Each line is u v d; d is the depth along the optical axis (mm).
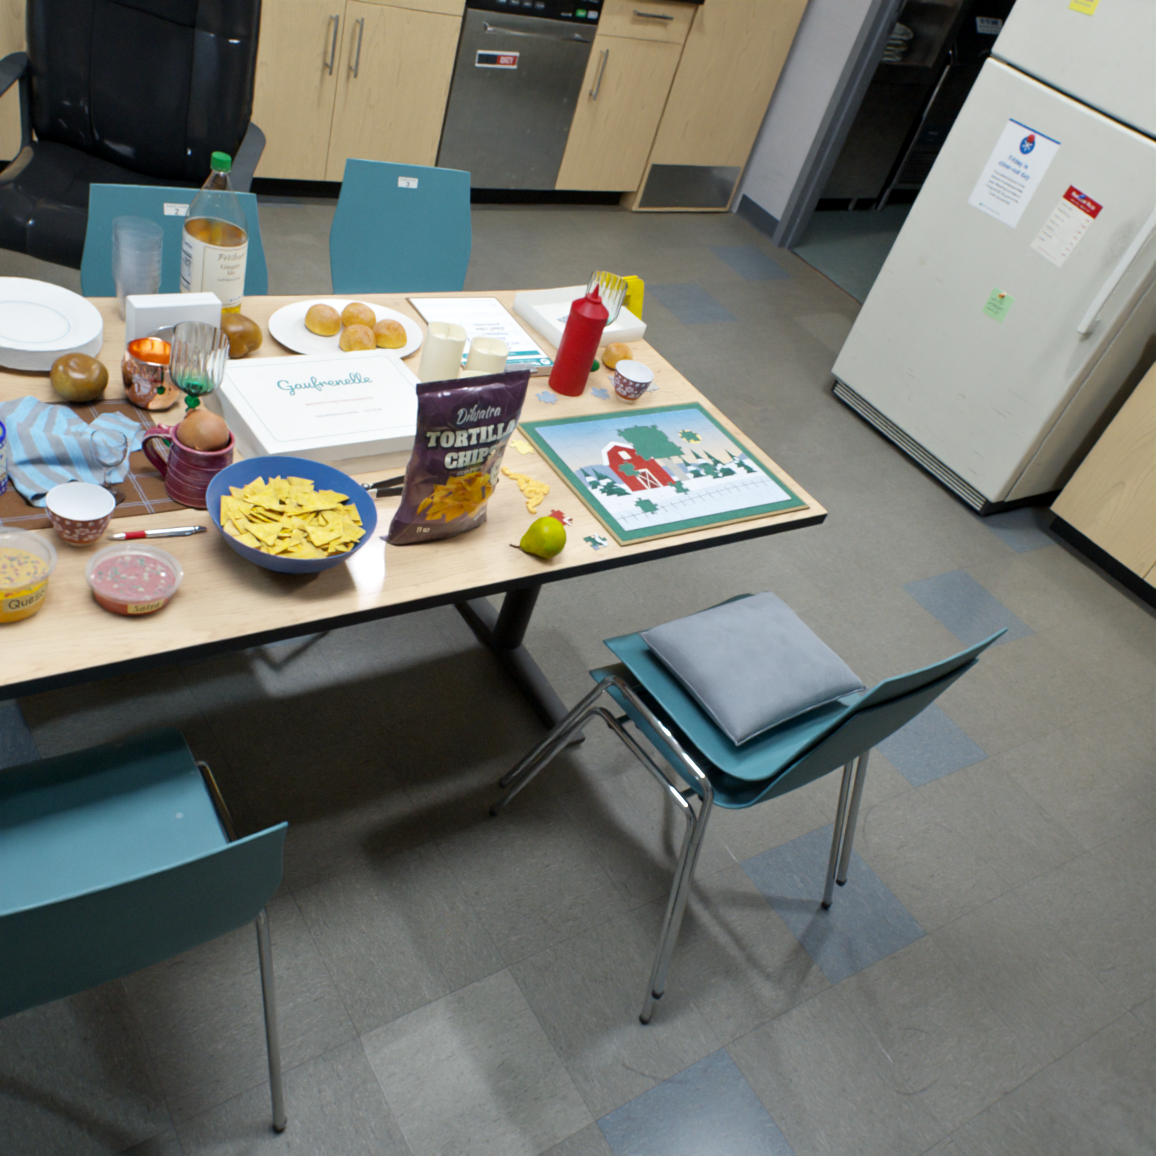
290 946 2109
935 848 2762
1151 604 3906
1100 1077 2414
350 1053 1996
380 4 4098
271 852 1376
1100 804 3059
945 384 4023
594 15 4559
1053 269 3665
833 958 2432
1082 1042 2465
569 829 2485
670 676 2127
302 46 4032
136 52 2976
